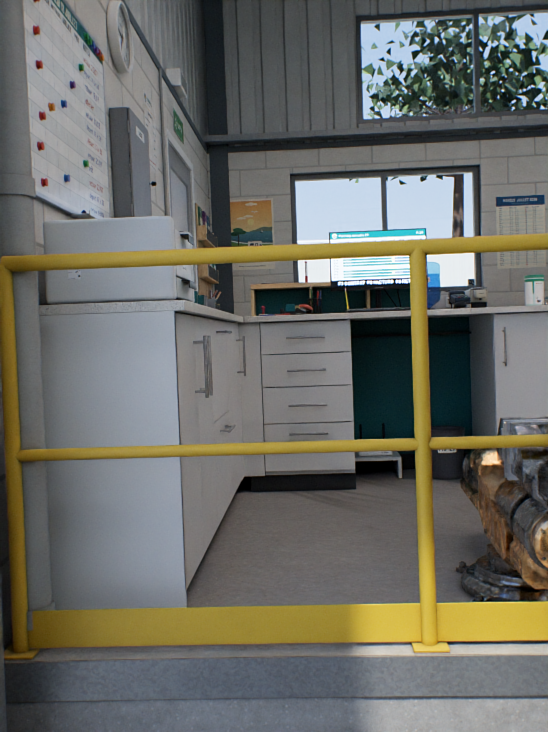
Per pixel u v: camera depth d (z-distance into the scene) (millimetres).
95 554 2128
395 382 4437
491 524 2344
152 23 4595
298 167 6378
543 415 3817
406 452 4448
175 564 2118
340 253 1889
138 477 2115
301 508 3522
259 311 4477
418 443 1899
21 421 1963
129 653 1951
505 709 1872
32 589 1981
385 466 4449
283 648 1945
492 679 1865
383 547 2831
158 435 2108
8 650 1983
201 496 2467
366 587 2390
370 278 4174
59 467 2125
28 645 1979
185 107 5666
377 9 6364
